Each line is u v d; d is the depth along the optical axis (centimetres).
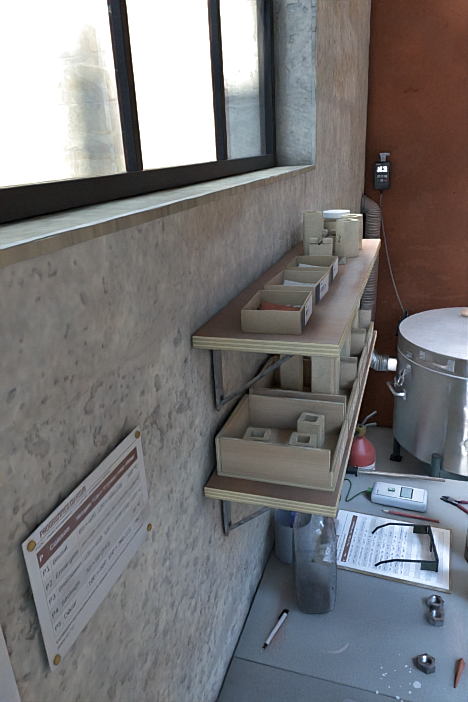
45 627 48.6
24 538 46.0
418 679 102.6
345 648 109.7
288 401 98.1
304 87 155.0
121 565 61.5
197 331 78.5
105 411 57.6
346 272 108.5
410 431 267.6
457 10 271.1
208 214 81.0
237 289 97.8
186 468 79.7
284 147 162.4
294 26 150.2
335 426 96.8
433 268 317.5
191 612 86.0
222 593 101.1
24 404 44.7
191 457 81.4
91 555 55.2
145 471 67.1
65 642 51.8
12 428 43.5
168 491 74.2
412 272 322.0
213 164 114.5
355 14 226.2
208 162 112.2
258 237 108.3
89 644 57.2
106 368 57.0
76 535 52.4
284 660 107.9
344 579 126.9
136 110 83.1
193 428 81.4
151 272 64.7
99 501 56.0
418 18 277.4
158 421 70.0
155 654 74.1
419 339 258.3
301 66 153.2
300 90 155.7
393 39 284.0
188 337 76.9
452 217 304.9
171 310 71.5
